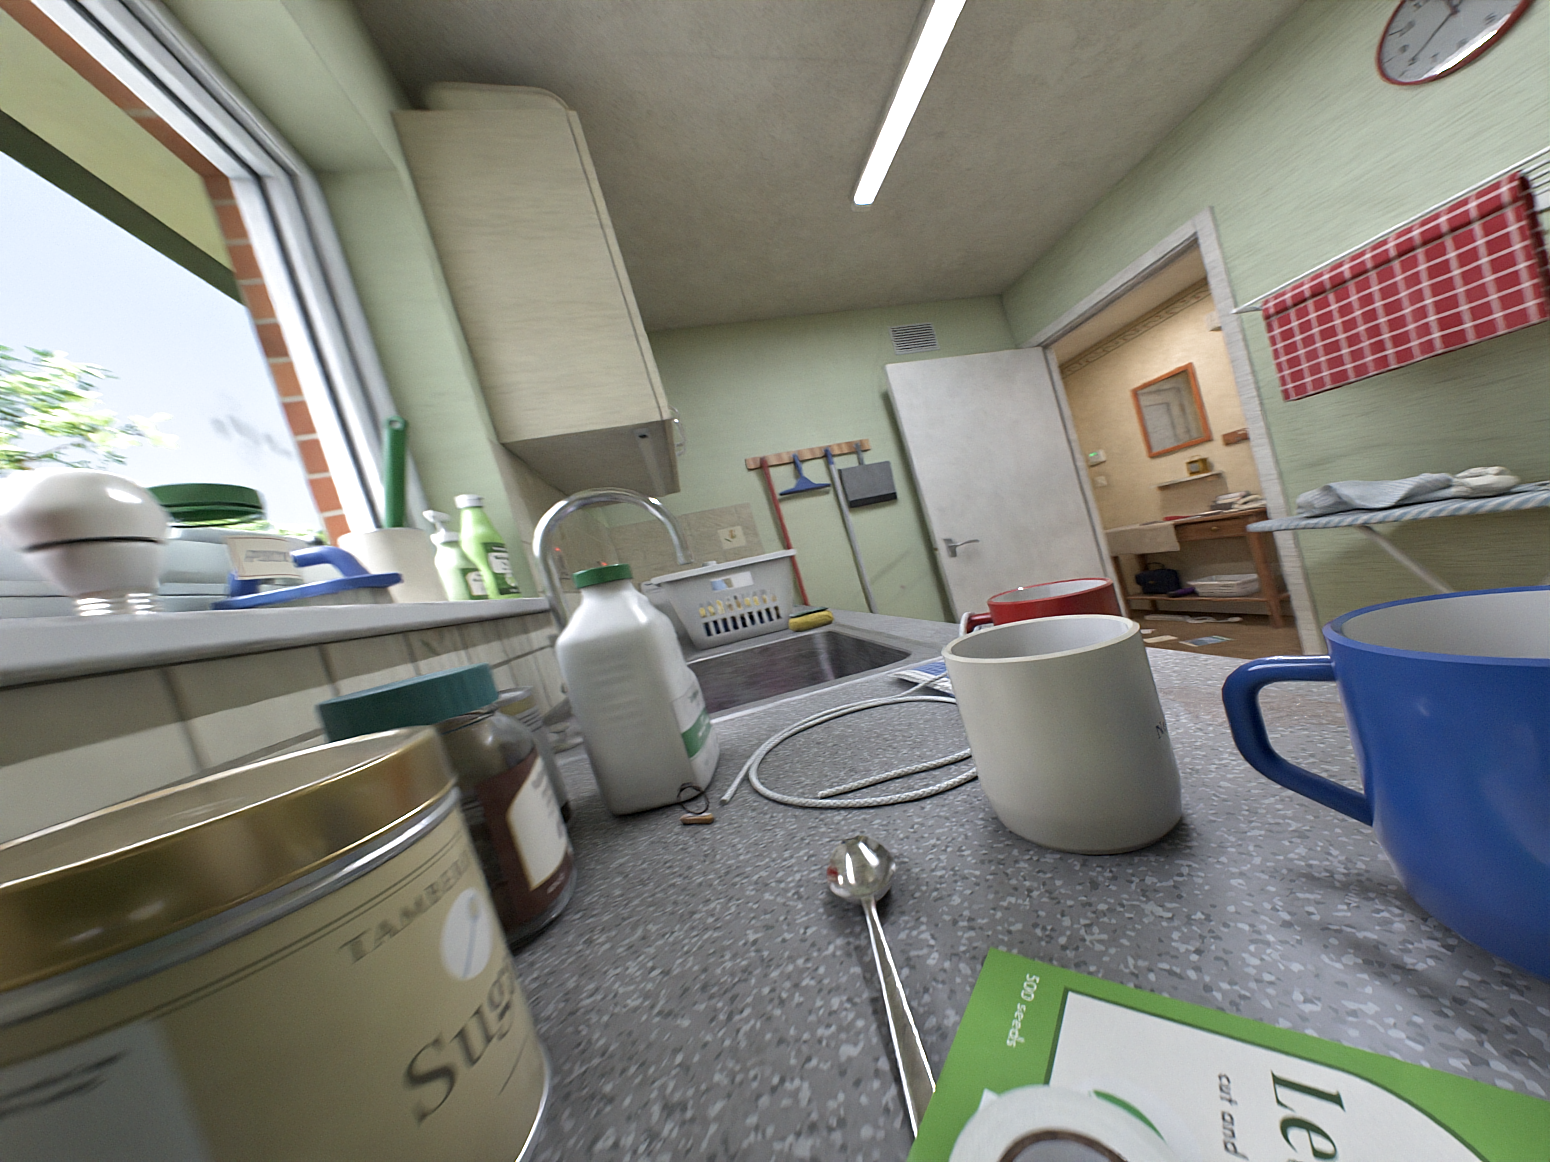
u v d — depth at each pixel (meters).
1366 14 1.257
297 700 0.331
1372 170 1.324
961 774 0.296
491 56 1.061
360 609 0.365
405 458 0.557
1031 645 0.269
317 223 0.814
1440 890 0.135
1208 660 0.393
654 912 0.228
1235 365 1.739
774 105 1.312
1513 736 0.113
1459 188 1.204
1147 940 0.159
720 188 1.548
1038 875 0.199
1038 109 1.511
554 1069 0.160
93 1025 0.090
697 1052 0.155
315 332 0.773
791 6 1.090
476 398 0.920
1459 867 0.129
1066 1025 0.134
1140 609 4.171
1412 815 0.137
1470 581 1.378
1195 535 3.226
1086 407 4.096
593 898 0.250
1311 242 1.476
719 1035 0.159
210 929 0.098
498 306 0.974
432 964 0.125
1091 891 0.185
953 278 2.399
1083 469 2.602
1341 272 1.208
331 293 0.812
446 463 0.896
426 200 0.950
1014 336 2.673
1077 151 1.726
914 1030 0.141
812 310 2.411
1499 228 0.985
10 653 0.176
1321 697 0.294
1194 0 1.276
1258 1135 0.104
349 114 0.782
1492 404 1.253
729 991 0.175
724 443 2.344
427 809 0.137
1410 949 0.139
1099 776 0.195
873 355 2.513
